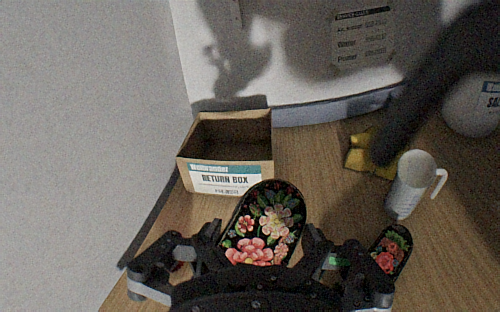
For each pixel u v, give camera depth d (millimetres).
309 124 475
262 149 439
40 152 167
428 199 98
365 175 249
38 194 138
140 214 304
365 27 409
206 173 333
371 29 403
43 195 144
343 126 415
